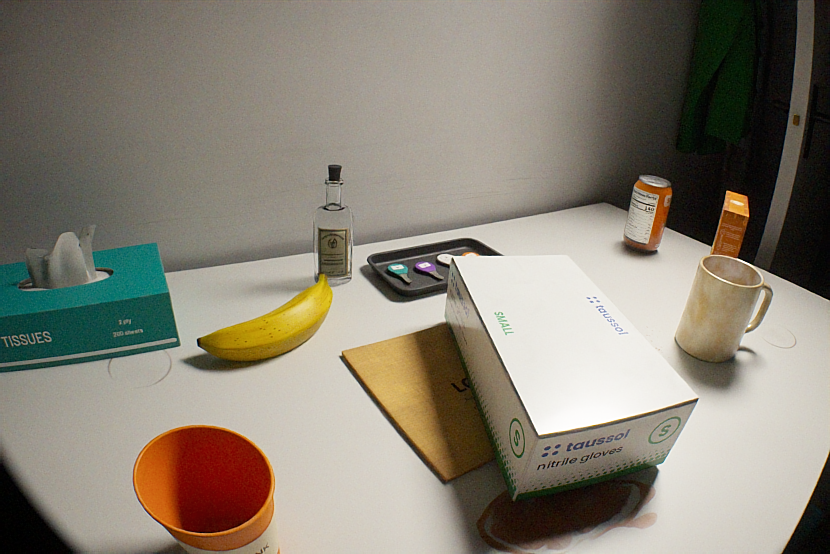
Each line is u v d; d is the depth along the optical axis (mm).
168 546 172
